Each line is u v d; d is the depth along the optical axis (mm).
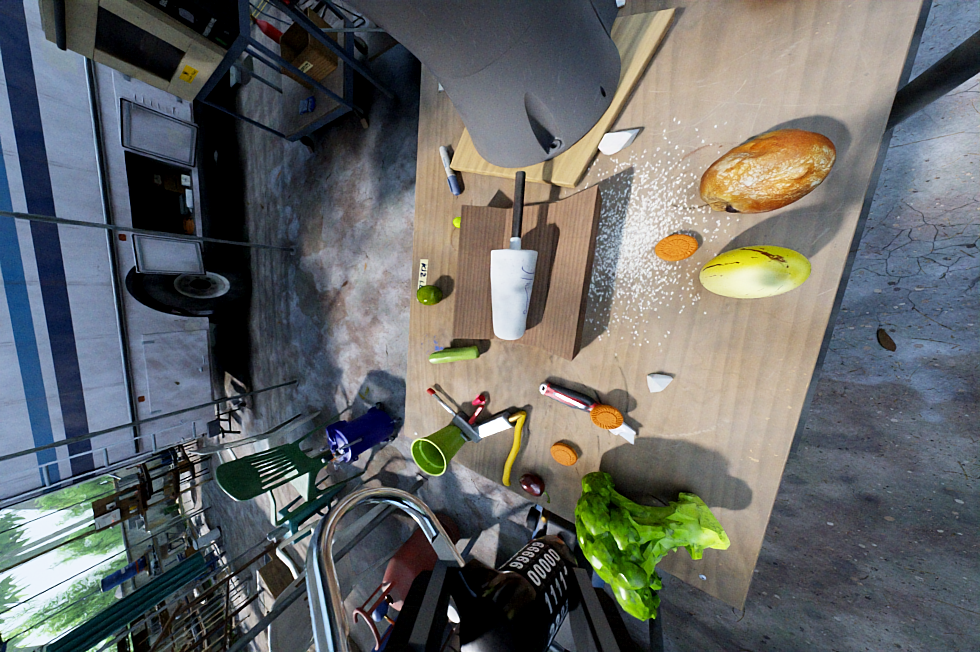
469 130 370
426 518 106
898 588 743
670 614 1060
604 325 372
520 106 293
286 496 3246
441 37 216
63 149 2104
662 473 348
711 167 270
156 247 2536
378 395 2029
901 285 701
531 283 373
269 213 2853
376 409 1944
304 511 2134
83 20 1147
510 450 474
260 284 3153
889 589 752
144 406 2673
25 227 2021
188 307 2856
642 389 353
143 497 4598
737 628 947
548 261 392
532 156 368
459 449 542
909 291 695
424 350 574
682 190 313
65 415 2293
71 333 2258
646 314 343
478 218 421
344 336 2227
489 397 490
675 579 1041
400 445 1929
